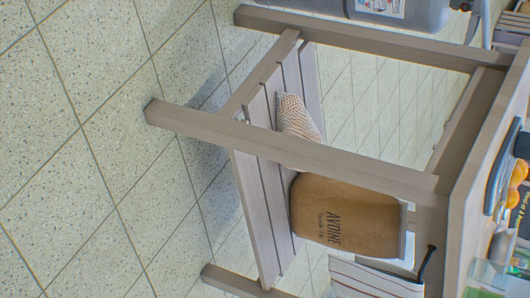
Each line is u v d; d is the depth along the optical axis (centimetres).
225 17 217.3
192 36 204.1
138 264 210.1
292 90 211.6
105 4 168.3
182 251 231.2
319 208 223.6
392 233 222.9
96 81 172.6
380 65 360.4
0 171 152.7
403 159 448.9
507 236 203.5
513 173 196.5
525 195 491.0
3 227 157.8
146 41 185.8
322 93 301.9
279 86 203.1
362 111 354.2
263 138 177.2
